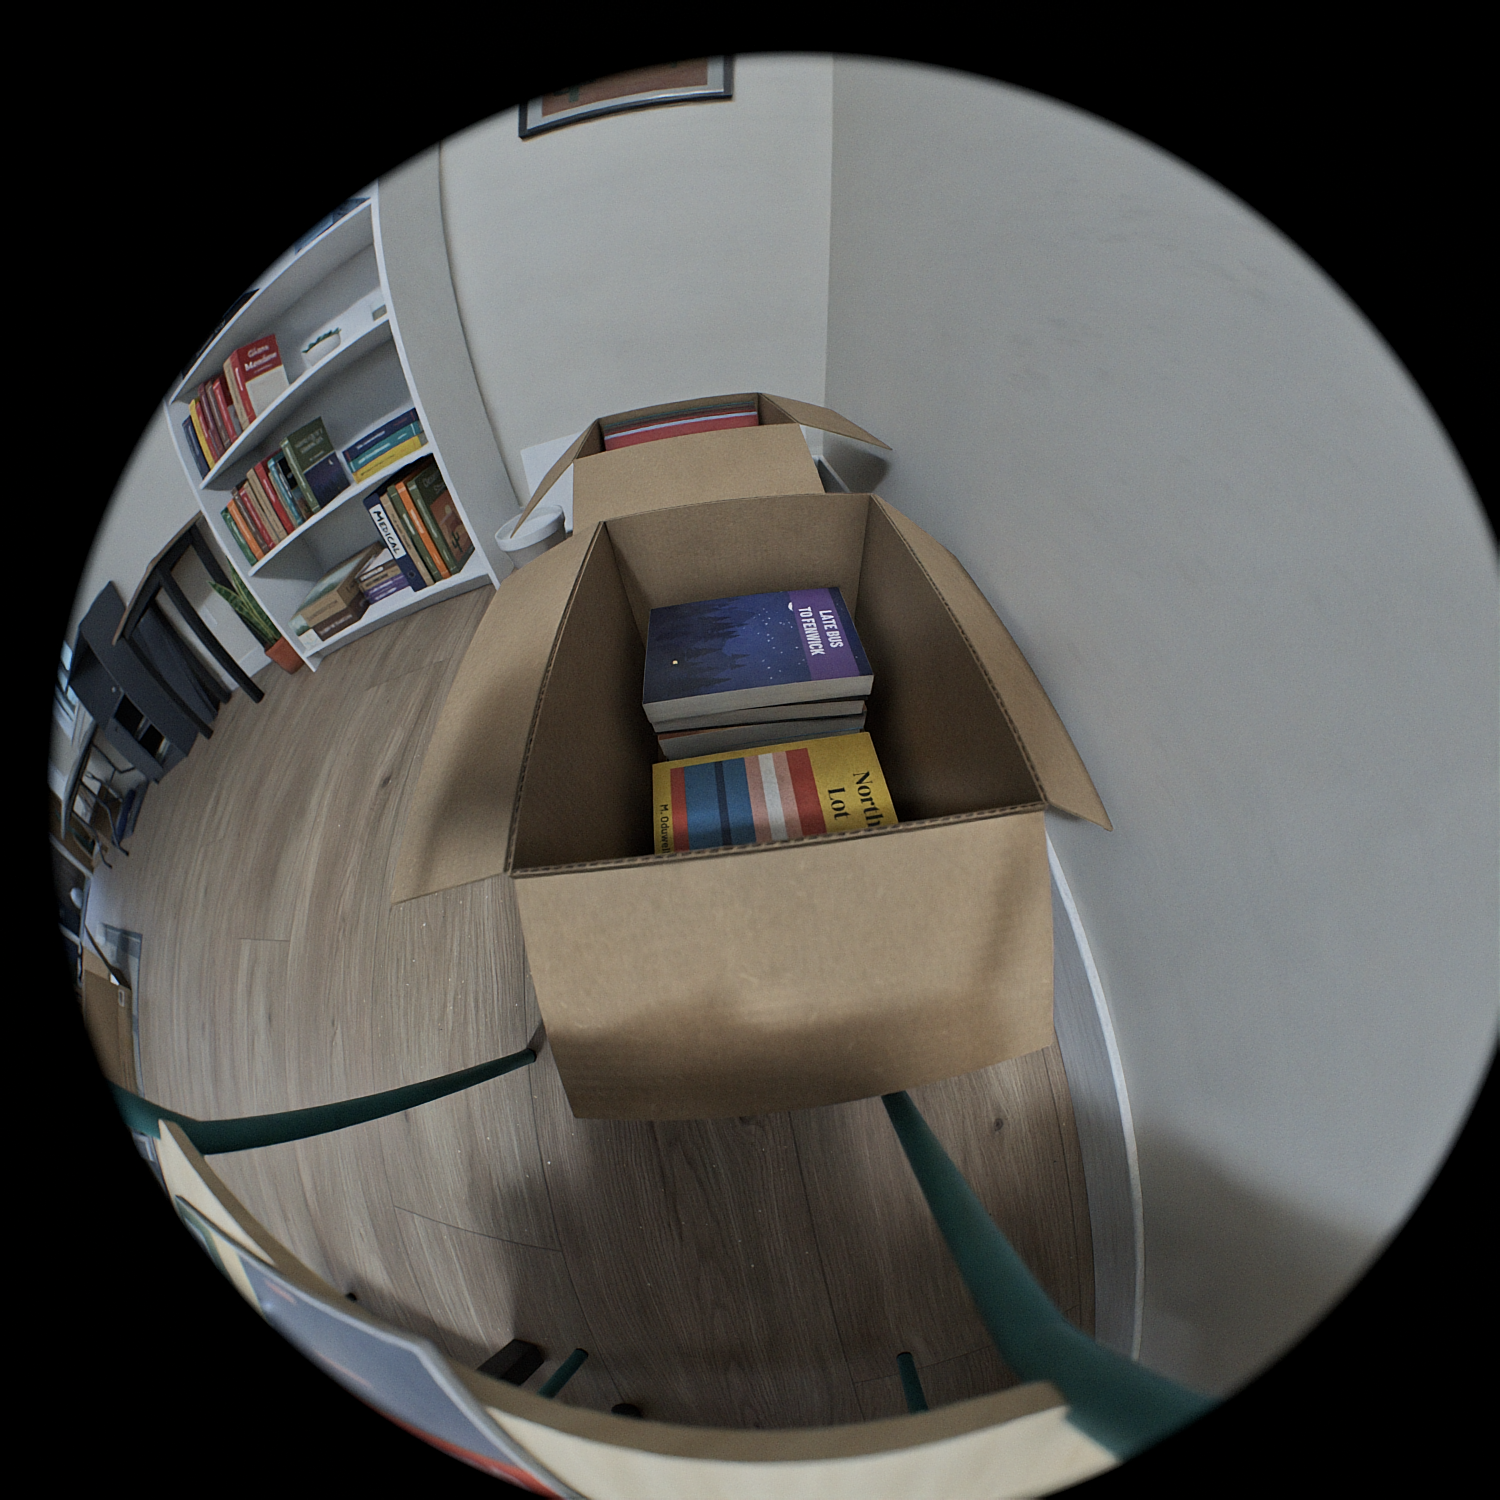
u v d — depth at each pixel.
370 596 0.775
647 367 0.702
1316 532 0.094
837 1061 0.210
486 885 0.512
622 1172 0.349
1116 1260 0.218
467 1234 0.266
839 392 0.751
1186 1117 0.217
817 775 0.450
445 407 0.491
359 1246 0.182
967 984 0.217
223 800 0.569
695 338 0.661
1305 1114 0.101
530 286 0.406
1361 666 0.092
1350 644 0.097
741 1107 0.204
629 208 0.294
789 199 0.337
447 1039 0.404
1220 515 0.159
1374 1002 0.076
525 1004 0.439
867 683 0.449
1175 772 0.261
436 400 0.453
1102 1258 0.241
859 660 0.450
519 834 0.221
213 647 0.497
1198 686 0.224
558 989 0.202
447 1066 0.386
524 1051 0.395
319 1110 0.110
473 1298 0.204
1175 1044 0.252
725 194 0.308
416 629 0.823
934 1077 0.212
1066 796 0.254
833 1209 0.336
